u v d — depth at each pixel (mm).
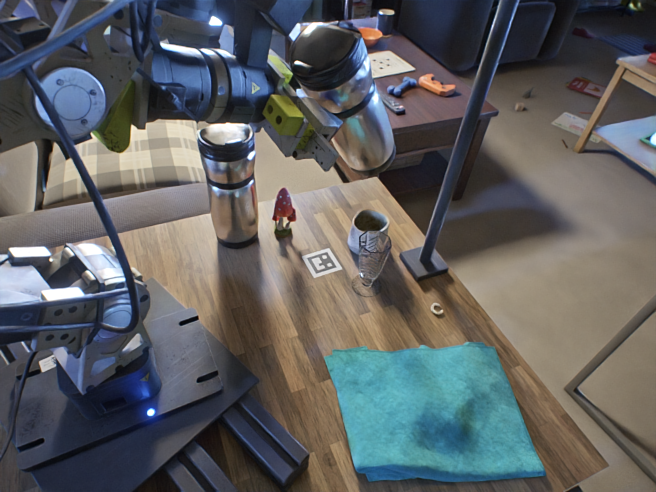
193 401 489
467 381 566
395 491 487
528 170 2250
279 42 3225
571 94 2895
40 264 383
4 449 441
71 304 351
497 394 567
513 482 501
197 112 357
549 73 3110
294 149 403
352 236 717
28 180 1170
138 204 958
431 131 1705
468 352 603
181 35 310
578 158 2356
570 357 1486
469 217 1965
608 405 1372
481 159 2297
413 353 600
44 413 470
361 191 858
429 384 558
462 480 491
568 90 2935
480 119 1737
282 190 693
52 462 445
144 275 681
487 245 1846
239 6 362
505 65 3164
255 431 485
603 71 3189
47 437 453
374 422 522
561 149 2410
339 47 431
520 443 527
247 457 504
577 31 3648
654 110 2802
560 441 537
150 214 940
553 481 504
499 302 1635
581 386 1413
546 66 3194
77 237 881
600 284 1727
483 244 1849
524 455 517
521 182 2174
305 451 473
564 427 549
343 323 640
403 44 2133
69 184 1100
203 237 746
